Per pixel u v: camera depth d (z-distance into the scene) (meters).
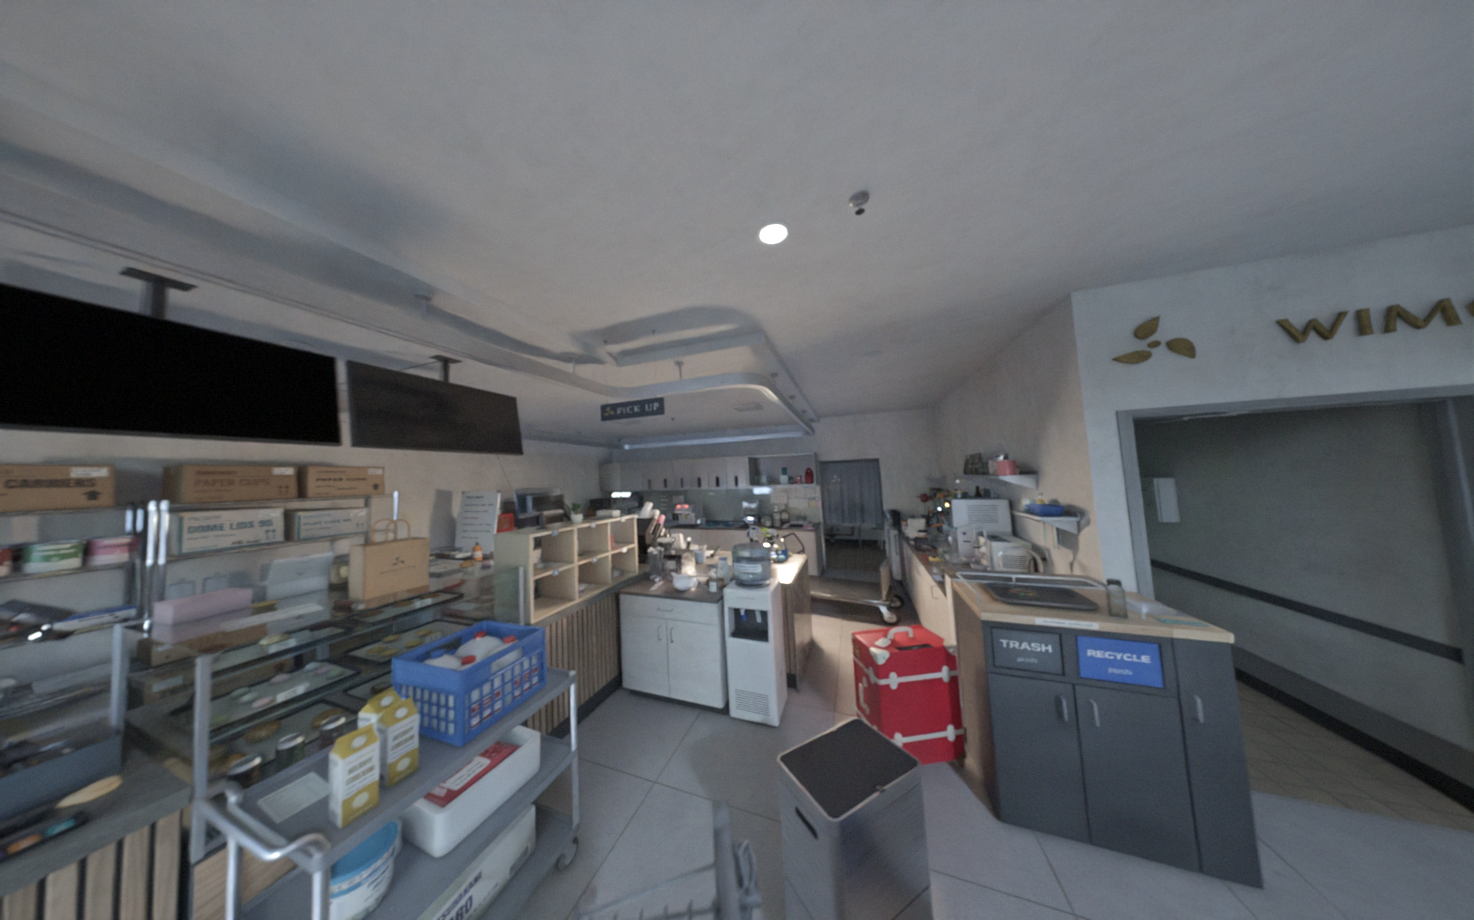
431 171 1.010
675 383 2.476
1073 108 0.896
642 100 0.841
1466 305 1.404
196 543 2.321
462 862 1.009
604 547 2.537
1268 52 0.787
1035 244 1.439
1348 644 1.836
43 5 0.644
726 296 1.766
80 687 1.956
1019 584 1.786
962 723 1.761
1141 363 1.740
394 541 1.592
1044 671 1.451
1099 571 1.787
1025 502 2.251
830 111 0.882
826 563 5.641
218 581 2.429
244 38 0.701
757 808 1.593
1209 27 0.738
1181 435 2.681
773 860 1.375
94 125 0.806
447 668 1.114
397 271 1.349
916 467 5.138
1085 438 1.818
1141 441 3.057
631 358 2.547
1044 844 1.399
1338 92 0.879
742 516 6.035
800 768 1.071
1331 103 0.906
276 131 0.883
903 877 0.992
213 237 1.138
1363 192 1.217
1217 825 1.260
